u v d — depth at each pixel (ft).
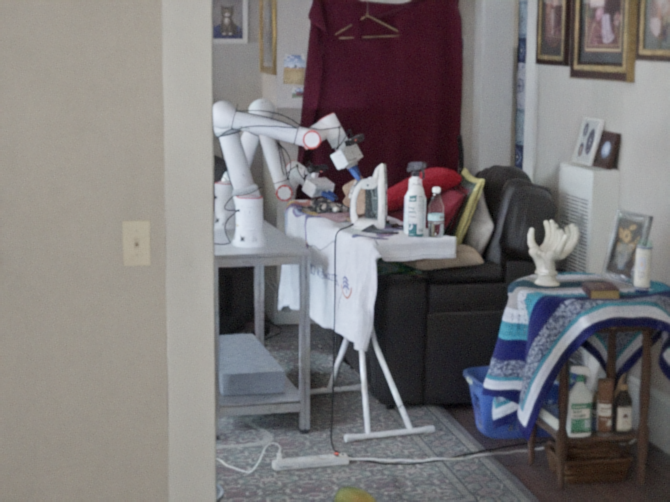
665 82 18.093
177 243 10.841
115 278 10.848
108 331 10.906
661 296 16.264
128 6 10.523
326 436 18.806
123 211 10.774
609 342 17.670
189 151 10.741
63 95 10.530
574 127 21.321
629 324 16.011
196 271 10.911
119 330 10.923
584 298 16.279
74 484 11.052
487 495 16.422
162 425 11.127
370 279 17.578
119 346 10.944
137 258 10.841
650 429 18.700
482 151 25.991
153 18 10.578
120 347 10.947
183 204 10.800
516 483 16.873
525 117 23.349
